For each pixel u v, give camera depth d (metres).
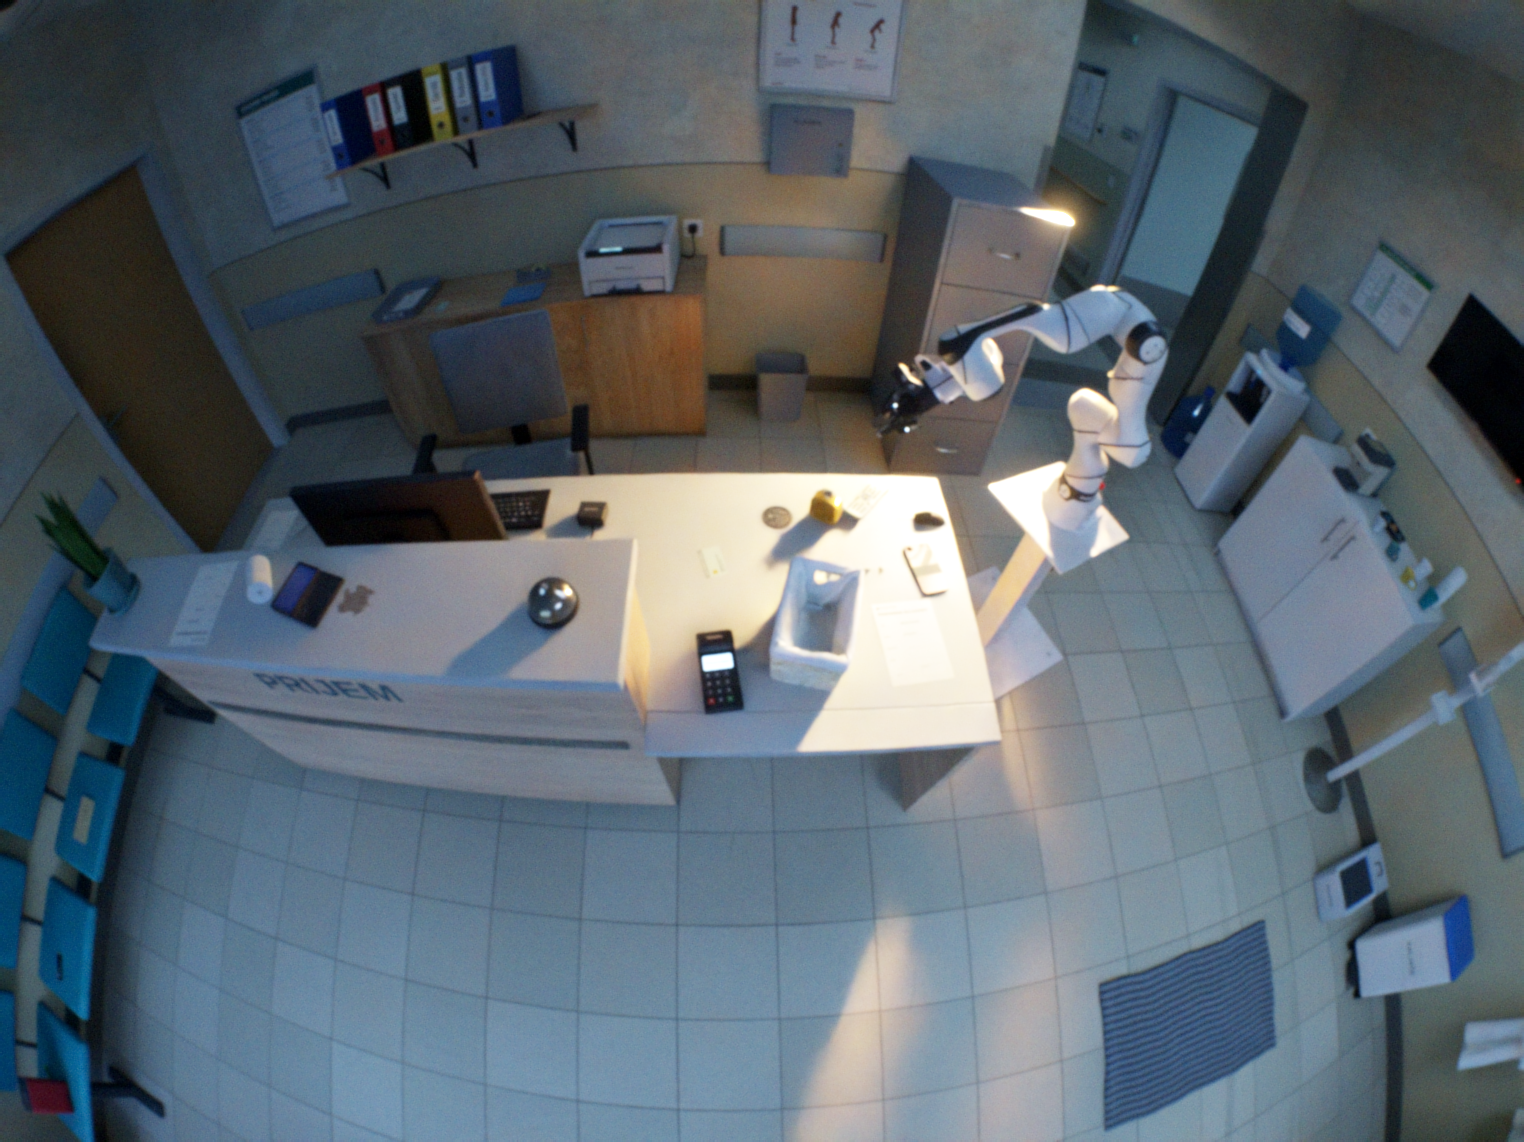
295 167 1.584
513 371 1.786
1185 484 2.679
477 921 1.491
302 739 1.352
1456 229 0.755
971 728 1.156
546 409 1.933
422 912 1.482
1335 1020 1.066
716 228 2.211
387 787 1.712
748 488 1.526
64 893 0.818
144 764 1.574
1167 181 2.871
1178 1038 1.210
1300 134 1.321
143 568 0.892
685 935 1.524
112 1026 0.838
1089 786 1.791
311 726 1.243
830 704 1.186
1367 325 1.448
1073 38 1.340
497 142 1.763
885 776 1.832
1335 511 1.579
